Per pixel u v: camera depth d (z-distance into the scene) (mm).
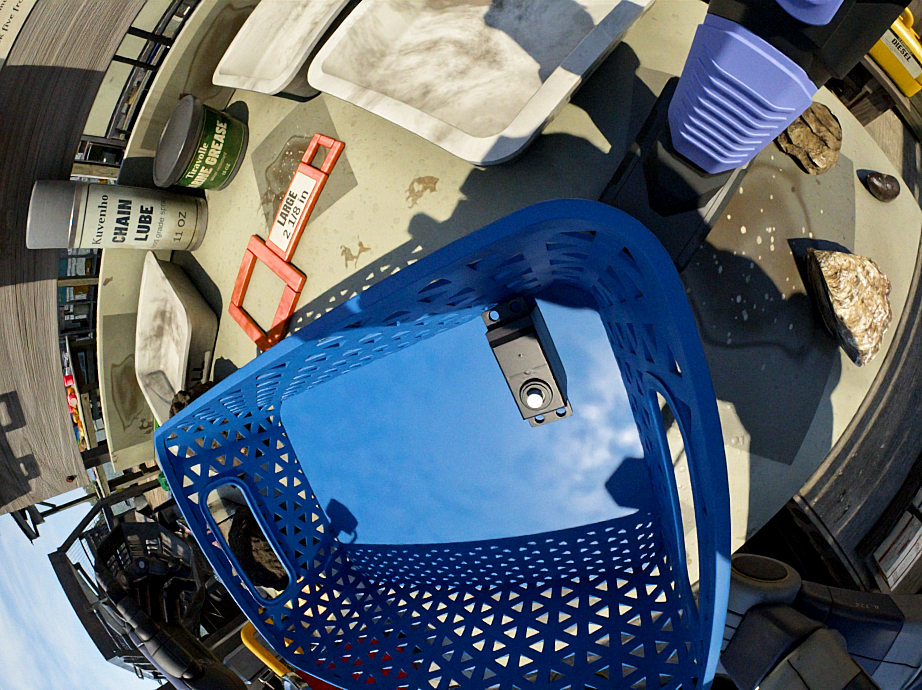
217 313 282
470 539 193
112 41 89
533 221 53
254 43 199
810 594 85
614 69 127
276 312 234
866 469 493
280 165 225
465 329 175
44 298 173
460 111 161
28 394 178
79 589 354
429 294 83
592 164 144
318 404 226
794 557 261
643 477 147
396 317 96
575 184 149
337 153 197
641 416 121
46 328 188
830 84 349
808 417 109
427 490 199
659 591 122
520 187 160
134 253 269
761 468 123
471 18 147
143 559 147
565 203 50
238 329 268
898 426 399
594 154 142
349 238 206
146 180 232
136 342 314
